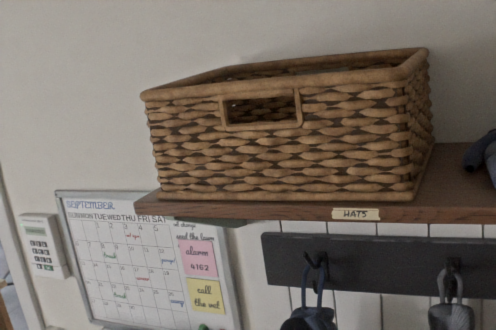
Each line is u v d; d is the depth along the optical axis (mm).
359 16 768
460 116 750
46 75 1065
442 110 758
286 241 903
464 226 783
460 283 768
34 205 1203
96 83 1014
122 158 1042
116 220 1088
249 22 845
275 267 929
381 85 534
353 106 549
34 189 1186
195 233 1009
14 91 1121
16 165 1190
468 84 731
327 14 788
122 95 996
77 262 1181
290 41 826
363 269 857
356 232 863
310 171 592
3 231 1264
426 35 736
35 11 1028
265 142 604
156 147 666
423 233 815
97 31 976
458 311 784
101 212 1100
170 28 909
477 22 700
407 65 541
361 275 862
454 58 729
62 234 1190
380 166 561
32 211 1213
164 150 668
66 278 1204
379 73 526
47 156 1134
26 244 1220
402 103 533
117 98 1003
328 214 585
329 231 884
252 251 962
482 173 609
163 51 928
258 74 850
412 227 820
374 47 773
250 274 980
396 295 866
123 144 1030
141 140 1008
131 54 959
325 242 872
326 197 592
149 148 1006
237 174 630
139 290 1122
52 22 1017
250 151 614
